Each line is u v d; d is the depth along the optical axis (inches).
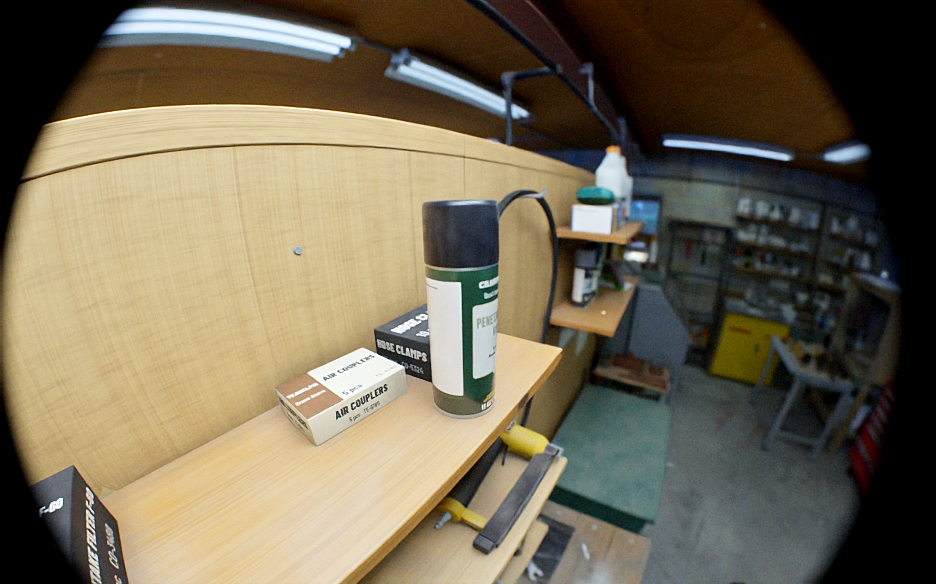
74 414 5.94
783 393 92.72
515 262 28.74
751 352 110.16
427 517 18.67
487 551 15.40
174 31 19.45
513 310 30.54
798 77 25.60
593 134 108.35
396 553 16.18
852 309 72.14
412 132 15.35
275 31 27.71
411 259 17.72
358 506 8.13
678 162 122.44
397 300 17.53
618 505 39.53
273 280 11.52
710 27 24.05
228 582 5.41
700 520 62.81
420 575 14.87
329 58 37.13
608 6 26.31
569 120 90.20
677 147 109.00
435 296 10.31
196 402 9.67
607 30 32.44
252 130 9.17
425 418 11.90
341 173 12.82
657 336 69.16
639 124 83.76
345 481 8.99
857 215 72.91
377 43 39.00
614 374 68.28
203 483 8.24
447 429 11.28
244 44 27.19
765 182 99.64
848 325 74.58
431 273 10.12
